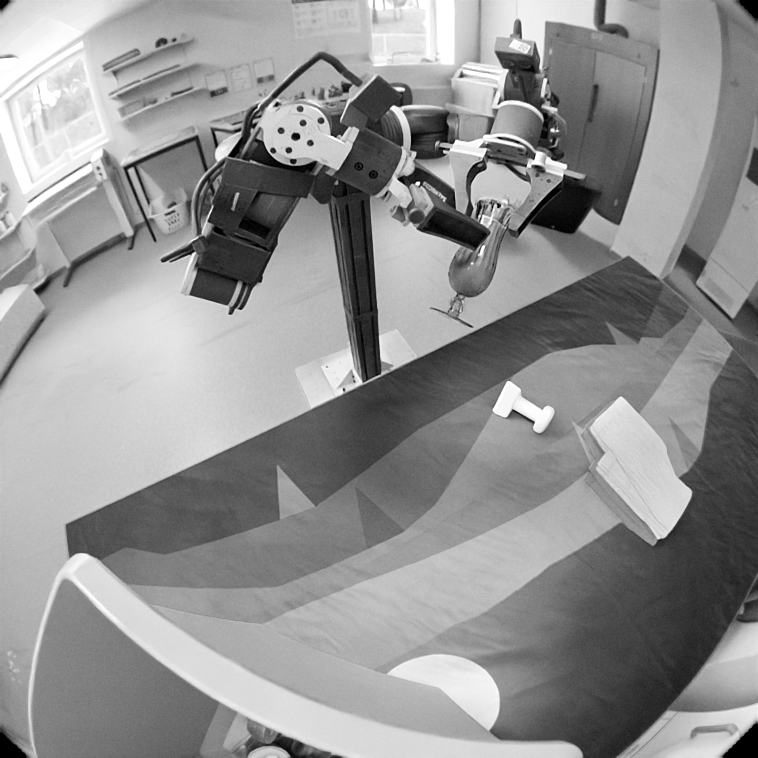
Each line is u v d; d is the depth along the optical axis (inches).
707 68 27.36
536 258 87.27
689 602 13.04
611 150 86.74
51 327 86.03
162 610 7.66
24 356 78.80
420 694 9.79
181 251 12.54
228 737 10.79
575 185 80.70
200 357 71.49
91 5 27.31
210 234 12.30
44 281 105.88
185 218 111.34
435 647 14.89
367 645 15.20
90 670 4.92
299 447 23.04
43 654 3.55
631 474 18.77
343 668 11.30
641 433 20.75
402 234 96.02
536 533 18.38
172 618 7.48
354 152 10.35
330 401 25.18
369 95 7.83
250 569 18.02
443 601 16.53
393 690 9.55
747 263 57.10
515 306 75.62
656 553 15.97
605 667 12.20
